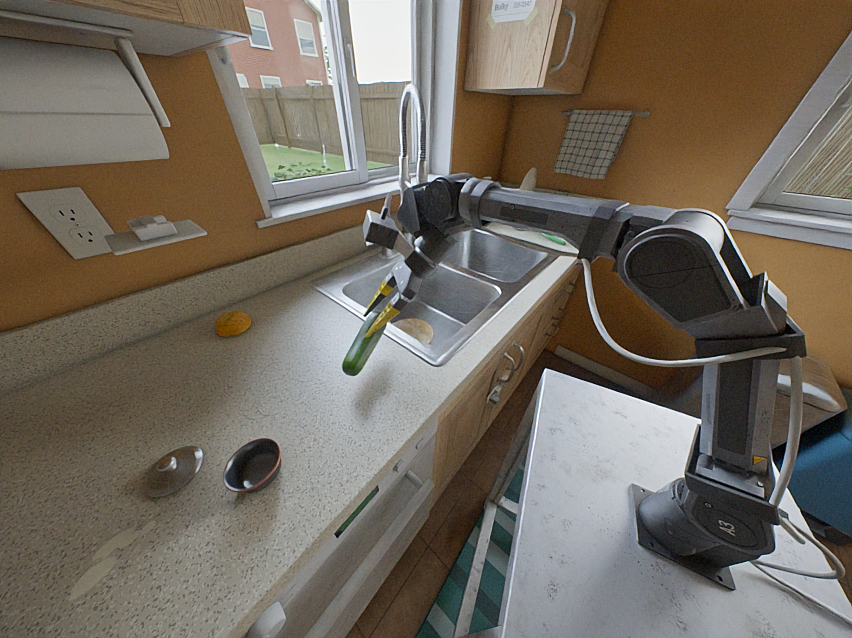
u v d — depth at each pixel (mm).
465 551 1007
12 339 464
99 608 279
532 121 1311
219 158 583
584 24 924
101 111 302
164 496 358
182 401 473
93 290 524
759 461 245
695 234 199
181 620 273
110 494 360
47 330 489
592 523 370
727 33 864
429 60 995
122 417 447
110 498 356
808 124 838
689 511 293
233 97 634
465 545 1021
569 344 1748
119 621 273
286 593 367
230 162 600
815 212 970
